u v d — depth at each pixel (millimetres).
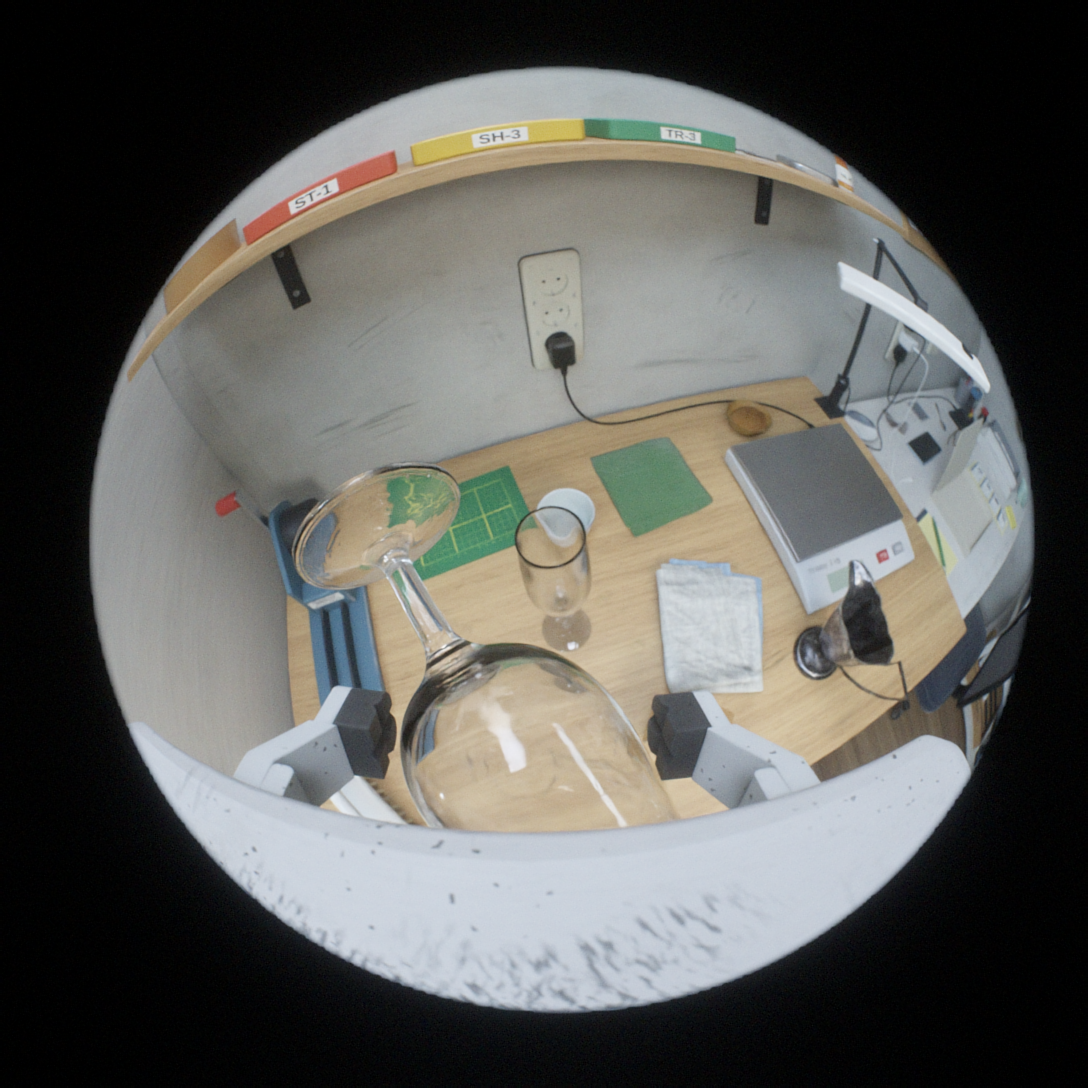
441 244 369
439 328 463
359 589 515
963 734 914
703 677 423
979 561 587
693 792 386
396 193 191
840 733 393
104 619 159
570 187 346
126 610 217
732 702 432
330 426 523
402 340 458
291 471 557
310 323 386
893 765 54
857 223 394
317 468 575
